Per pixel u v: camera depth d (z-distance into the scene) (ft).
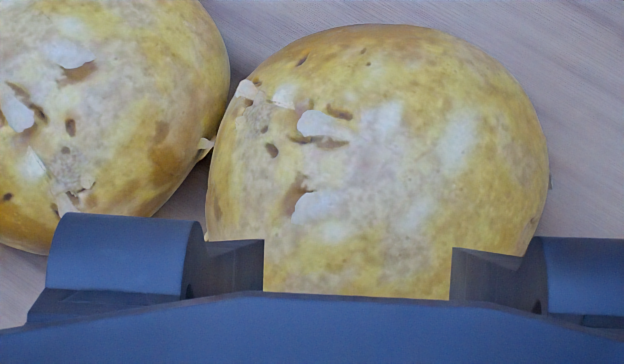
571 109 1.288
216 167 1.192
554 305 0.705
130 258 0.720
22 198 1.202
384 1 1.343
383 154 1.115
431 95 1.130
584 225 1.265
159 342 0.587
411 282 1.130
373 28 1.188
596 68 1.291
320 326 0.581
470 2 1.327
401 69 1.141
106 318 0.587
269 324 0.583
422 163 1.114
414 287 1.132
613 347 0.575
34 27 1.199
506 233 1.144
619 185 1.266
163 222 0.736
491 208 1.130
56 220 1.213
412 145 1.116
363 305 0.579
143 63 1.198
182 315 0.584
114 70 1.190
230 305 0.583
